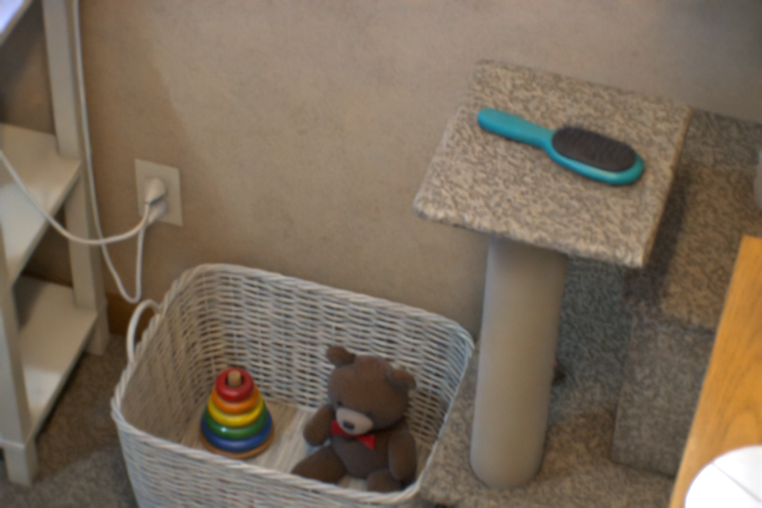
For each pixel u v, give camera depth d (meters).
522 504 2.458
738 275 1.900
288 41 2.724
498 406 2.369
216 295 3.035
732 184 2.437
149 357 2.911
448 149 2.167
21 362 2.863
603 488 2.479
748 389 1.799
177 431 3.069
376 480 2.974
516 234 2.092
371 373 2.883
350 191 2.882
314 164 2.867
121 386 2.827
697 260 2.344
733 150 2.480
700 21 2.498
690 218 2.393
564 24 2.566
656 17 2.514
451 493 2.471
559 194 2.123
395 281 2.981
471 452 2.493
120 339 3.235
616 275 2.737
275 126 2.839
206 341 3.186
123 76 2.860
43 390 3.022
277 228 2.979
